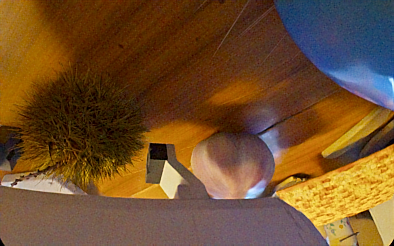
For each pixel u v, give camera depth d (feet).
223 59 0.335
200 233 0.208
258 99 0.412
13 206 0.169
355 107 0.475
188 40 0.304
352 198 0.630
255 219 0.242
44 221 0.170
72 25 0.264
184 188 0.291
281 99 0.420
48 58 0.293
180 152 0.520
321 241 0.220
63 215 0.182
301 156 0.620
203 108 0.413
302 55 0.346
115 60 0.313
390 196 0.692
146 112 0.402
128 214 0.205
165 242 0.190
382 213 2.558
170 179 0.337
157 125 0.434
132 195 0.695
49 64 0.301
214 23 0.289
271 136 0.517
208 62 0.336
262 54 0.336
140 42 0.297
